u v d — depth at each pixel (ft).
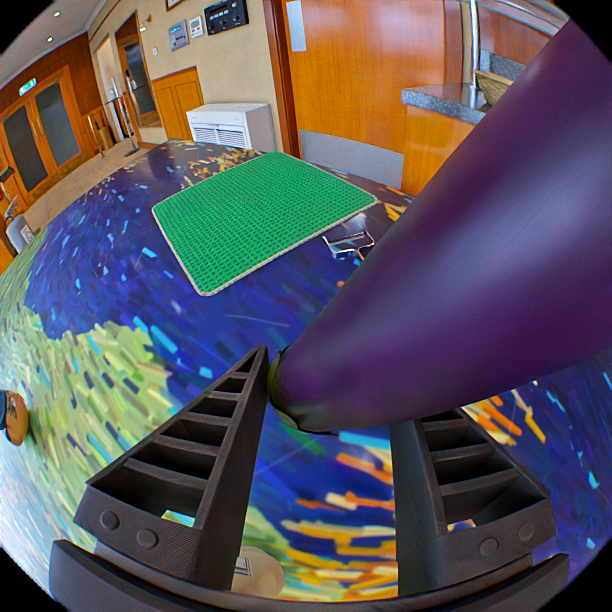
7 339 1.101
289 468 0.720
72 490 0.614
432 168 1.639
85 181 9.634
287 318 1.044
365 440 0.752
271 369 0.297
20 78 4.342
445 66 2.509
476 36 1.302
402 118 3.616
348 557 0.530
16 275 1.550
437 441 0.203
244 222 1.424
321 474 0.702
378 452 0.725
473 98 1.338
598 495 0.344
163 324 1.075
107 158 11.224
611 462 0.405
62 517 0.517
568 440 0.581
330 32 3.065
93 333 1.075
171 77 5.944
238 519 0.184
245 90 4.938
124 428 0.802
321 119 4.622
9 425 0.600
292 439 0.775
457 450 0.171
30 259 1.647
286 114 4.793
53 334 1.093
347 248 1.246
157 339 1.031
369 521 0.596
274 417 0.822
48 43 3.849
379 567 0.494
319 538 0.578
